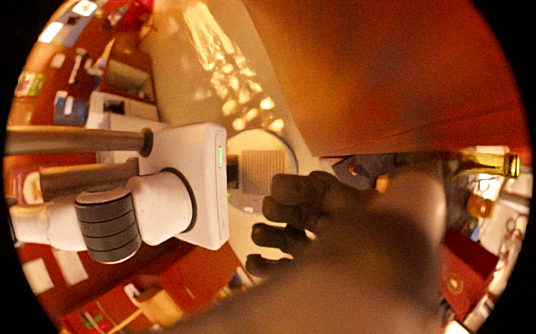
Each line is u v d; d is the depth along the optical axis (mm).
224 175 345
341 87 115
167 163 316
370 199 67
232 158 1027
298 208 103
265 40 266
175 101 1519
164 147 316
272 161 1018
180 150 302
